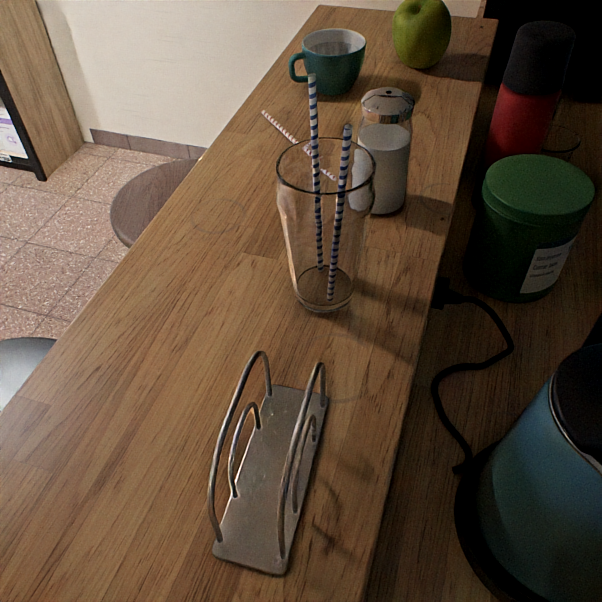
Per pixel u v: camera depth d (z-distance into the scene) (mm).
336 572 394
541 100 733
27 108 2378
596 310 743
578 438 382
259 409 484
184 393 498
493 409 649
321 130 785
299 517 419
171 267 609
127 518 425
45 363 527
